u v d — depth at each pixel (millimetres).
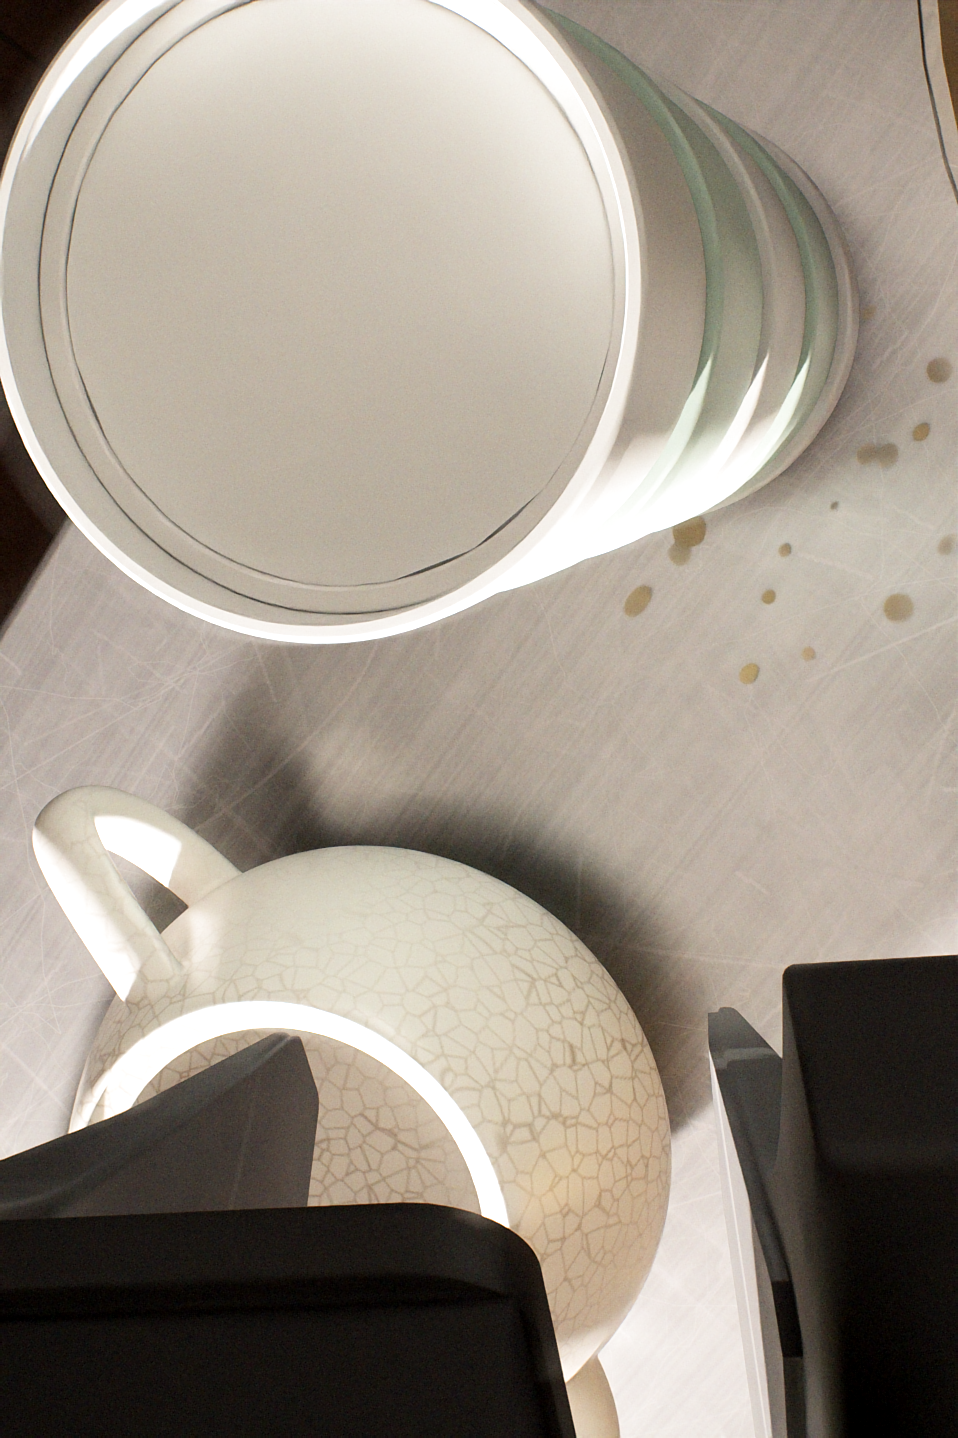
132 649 450
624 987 420
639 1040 390
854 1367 82
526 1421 71
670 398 224
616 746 414
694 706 407
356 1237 71
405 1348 69
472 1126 348
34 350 222
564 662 415
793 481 394
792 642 398
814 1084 74
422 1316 70
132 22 210
